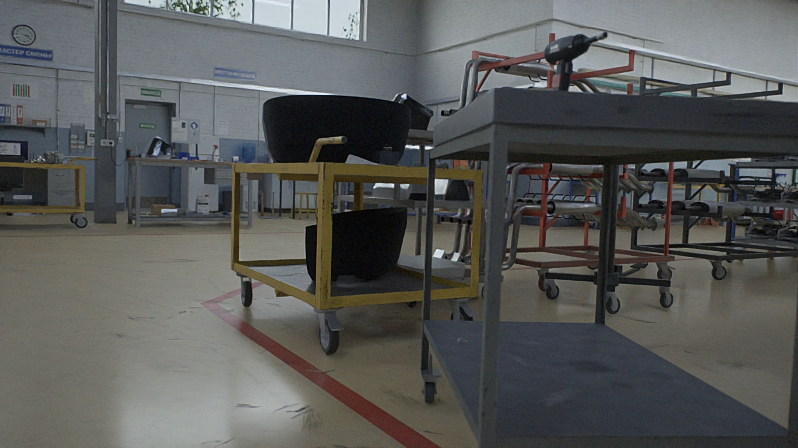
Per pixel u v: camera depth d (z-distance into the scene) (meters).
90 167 11.535
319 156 3.150
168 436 1.759
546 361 1.644
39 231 7.416
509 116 1.108
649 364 1.649
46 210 7.757
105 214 8.853
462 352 1.704
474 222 2.959
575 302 4.022
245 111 12.927
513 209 4.335
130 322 3.079
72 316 3.163
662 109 1.129
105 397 2.046
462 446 1.760
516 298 4.092
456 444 1.772
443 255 4.204
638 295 4.370
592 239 8.993
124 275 4.471
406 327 3.173
